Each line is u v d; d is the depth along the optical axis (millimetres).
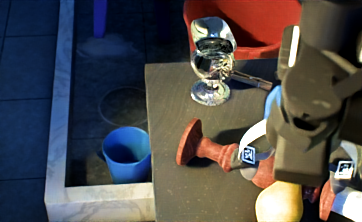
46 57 1883
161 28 1856
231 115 983
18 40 1937
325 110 387
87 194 1393
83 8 2010
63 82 1657
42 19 2018
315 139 404
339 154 930
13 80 1804
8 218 1460
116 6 2023
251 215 846
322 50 383
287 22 1613
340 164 619
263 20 1684
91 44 1879
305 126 408
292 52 499
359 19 365
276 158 453
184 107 992
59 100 1607
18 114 1706
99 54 1845
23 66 1850
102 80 1764
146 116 1667
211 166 906
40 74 1827
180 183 882
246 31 1728
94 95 1719
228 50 985
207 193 870
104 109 1681
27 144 1628
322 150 447
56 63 1711
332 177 632
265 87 1025
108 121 1649
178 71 1055
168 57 1846
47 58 1879
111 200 1386
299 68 398
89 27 1939
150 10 2013
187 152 865
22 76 1818
